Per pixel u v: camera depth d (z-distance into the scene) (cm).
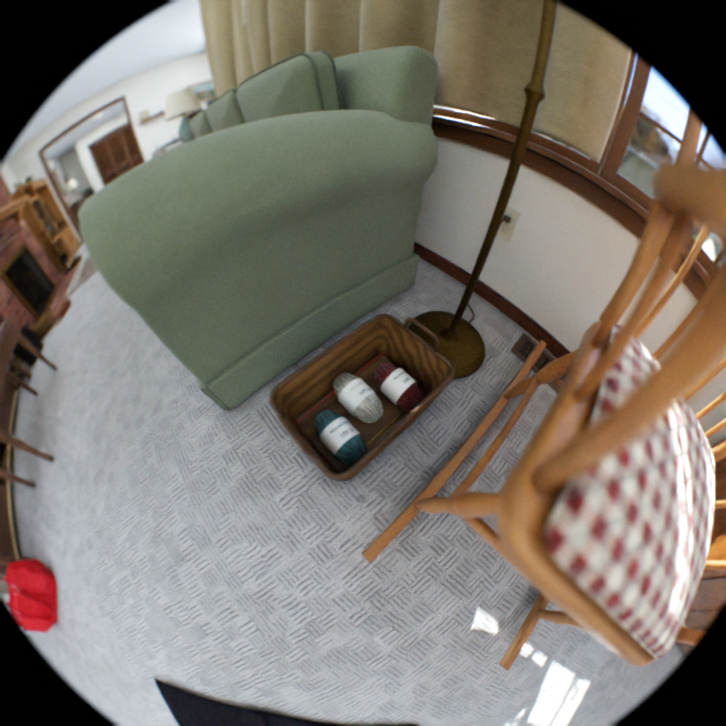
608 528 11.5
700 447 12.3
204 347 45.4
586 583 10.5
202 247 29.9
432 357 57.6
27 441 46.6
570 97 15.4
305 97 32.6
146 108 122.0
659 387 5.3
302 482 56.1
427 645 35.3
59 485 42.9
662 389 5.1
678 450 13.1
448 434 62.7
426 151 42.4
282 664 31.3
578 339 65.7
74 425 56.7
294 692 26.5
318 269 54.7
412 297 88.2
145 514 46.9
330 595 42.5
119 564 36.7
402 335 61.7
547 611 30.3
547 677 22.3
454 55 21.9
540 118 25.8
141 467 53.7
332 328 73.1
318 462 43.3
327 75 27.9
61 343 80.5
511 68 21.1
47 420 55.2
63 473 45.9
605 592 9.1
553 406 22.7
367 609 40.9
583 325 61.5
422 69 24.8
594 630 8.8
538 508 15.9
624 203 29.6
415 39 25.1
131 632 25.1
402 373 62.2
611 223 35.7
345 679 30.1
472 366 71.0
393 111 33.8
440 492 55.2
